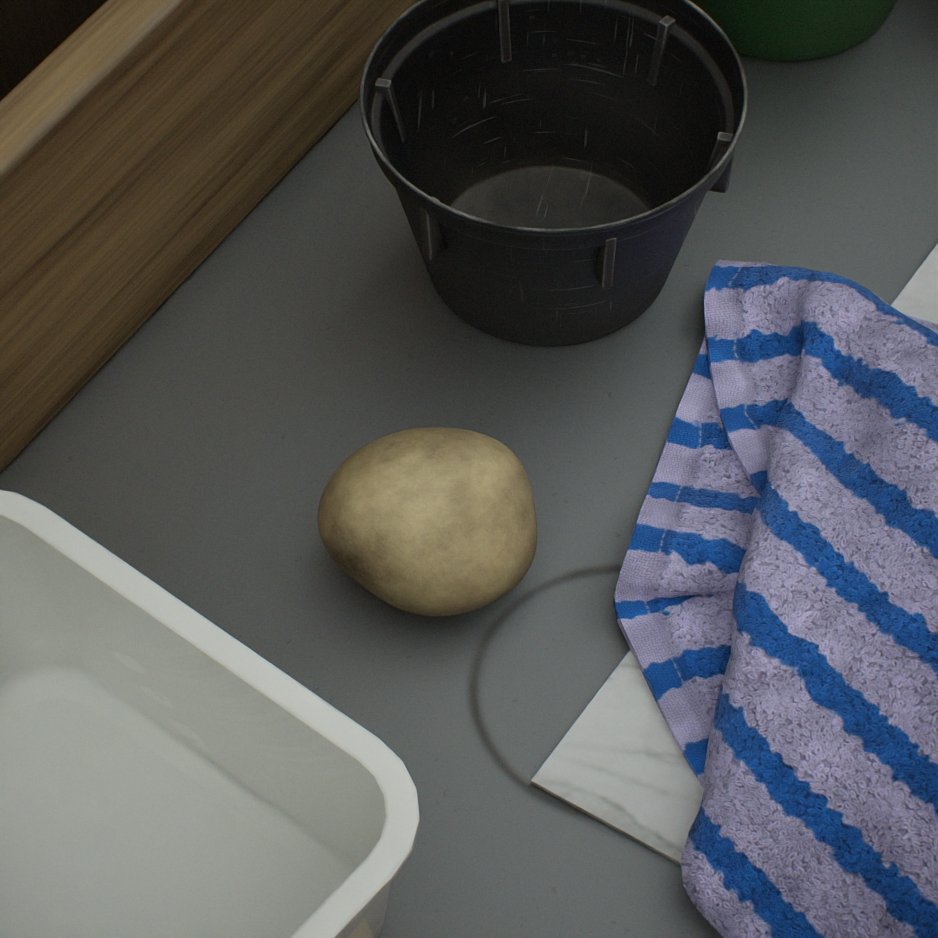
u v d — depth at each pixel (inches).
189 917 21.02
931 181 25.50
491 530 21.32
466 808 21.66
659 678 22.00
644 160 24.73
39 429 23.82
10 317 21.81
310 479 23.60
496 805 21.67
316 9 23.80
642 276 23.07
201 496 23.51
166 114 22.20
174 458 23.76
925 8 26.84
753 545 21.52
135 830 21.48
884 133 25.87
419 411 24.01
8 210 20.58
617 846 21.43
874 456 21.94
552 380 24.19
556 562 23.04
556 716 22.14
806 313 23.37
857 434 22.31
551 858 21.38
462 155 24.84
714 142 22.70
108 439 23.90
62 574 19.54
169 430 23.94
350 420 23.97
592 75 24.06
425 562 21.21
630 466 23.61
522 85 24.27
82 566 18.84
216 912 21.04
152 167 22.60
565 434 23.83
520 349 24.40
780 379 23.69
